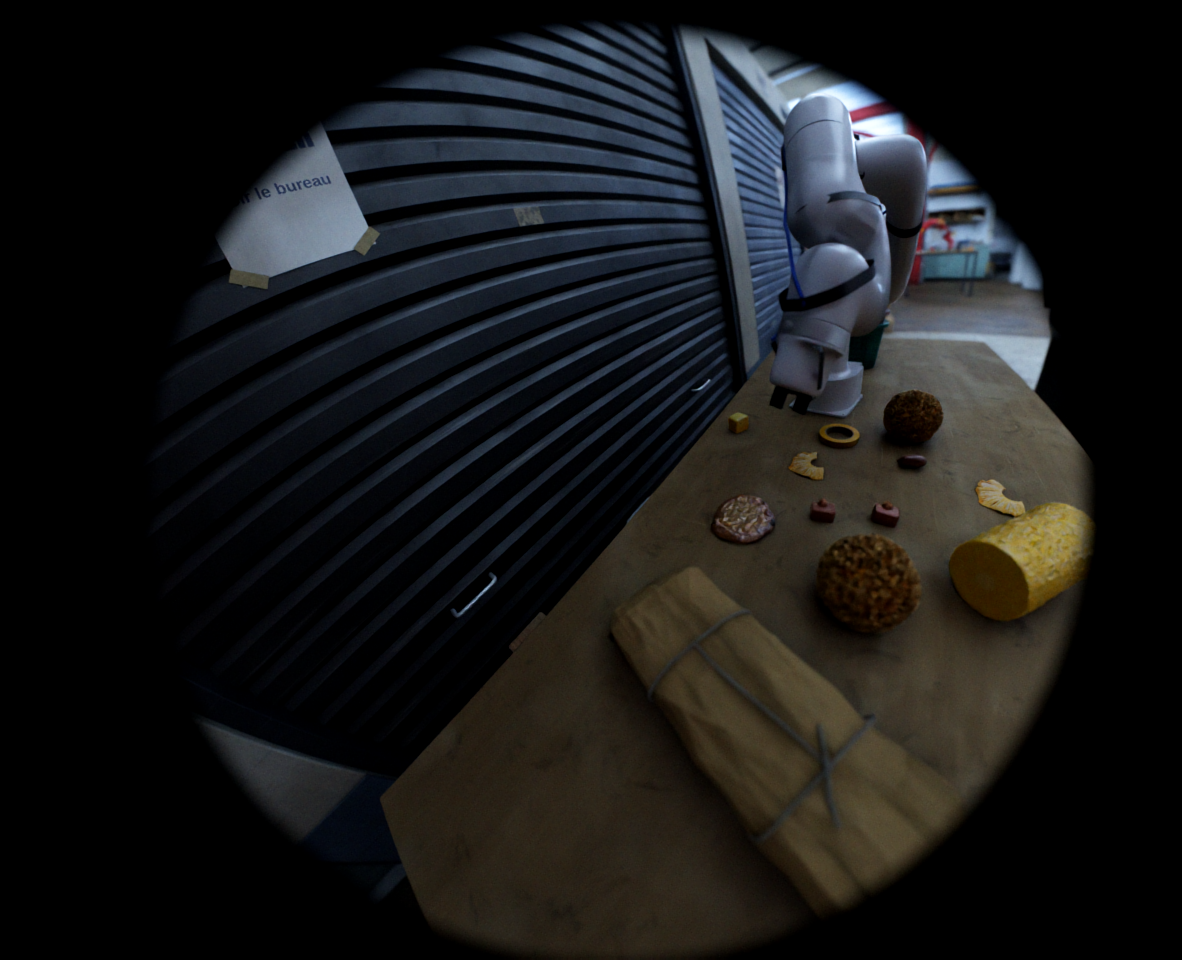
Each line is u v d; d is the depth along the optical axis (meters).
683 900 0.128
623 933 0.118
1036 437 0.297
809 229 0.228
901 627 0.222
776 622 0.277
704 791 0.184
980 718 0.141
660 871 0.147
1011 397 0.383
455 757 0.251
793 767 0.134
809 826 0.109
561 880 0.153
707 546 0.387
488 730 0.270
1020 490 0.256
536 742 0.250
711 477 0.498
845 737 0.137
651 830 0.171
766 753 0.146
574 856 0.166
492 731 0.268
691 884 0.136
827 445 0.464
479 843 0.182
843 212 0.203
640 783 0.202
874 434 0.445
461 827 0.194
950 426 0.391
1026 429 0.317
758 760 0.144
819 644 0.244
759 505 0.398
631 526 0.464
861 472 0.391
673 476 0.534
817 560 0.313
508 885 0.153
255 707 0.301
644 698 0.261
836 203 0.199
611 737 0.239
